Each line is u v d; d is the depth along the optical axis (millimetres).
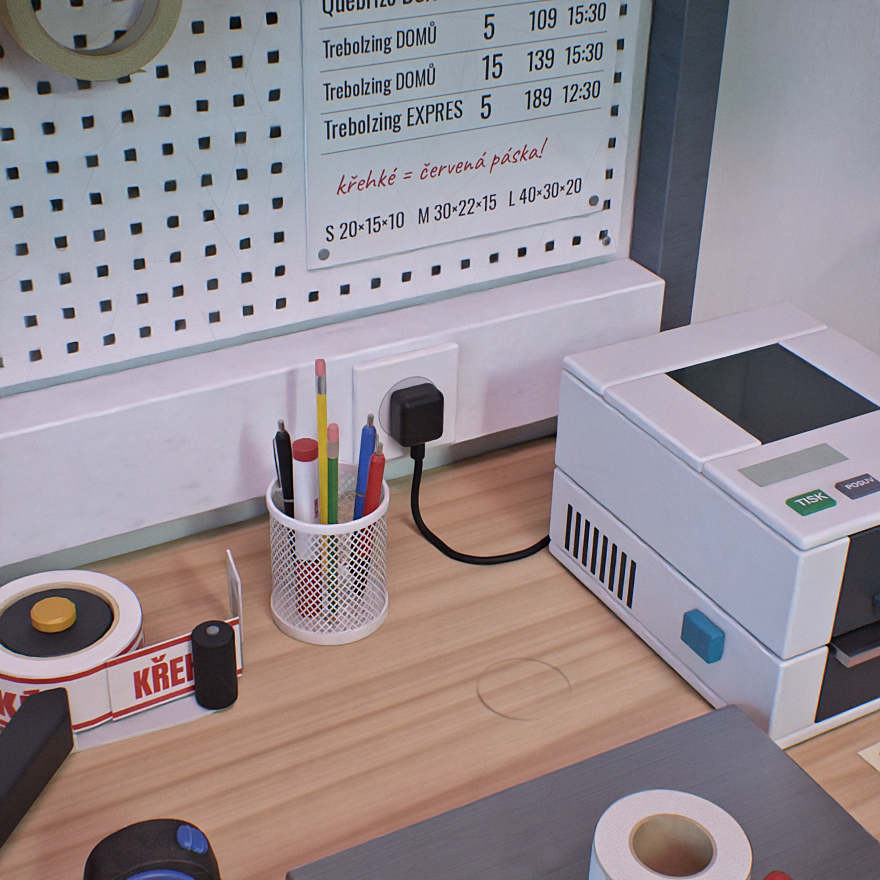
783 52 1209
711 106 1142
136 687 938
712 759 877
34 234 944
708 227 1256
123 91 930
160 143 958
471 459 1233
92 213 957
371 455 1012
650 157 1168
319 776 914
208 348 1068
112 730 940
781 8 1187
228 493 1068
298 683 987
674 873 784
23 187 927
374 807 892
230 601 1035
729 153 1230
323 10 967
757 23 1182
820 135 1272
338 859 804
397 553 1116
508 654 1018
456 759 929
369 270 1083
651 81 1144
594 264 1212
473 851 811
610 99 1115
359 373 1066
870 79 1271
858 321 1408
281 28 963
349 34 984
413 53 1014
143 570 1090
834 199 1316
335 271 1069
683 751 882
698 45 1109
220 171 988
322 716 960
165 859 766
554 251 1161
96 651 923
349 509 1058
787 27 1199
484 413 1155
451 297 1149
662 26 1117
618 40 1123
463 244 1114
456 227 1098
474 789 907
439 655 1016
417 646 1023
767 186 1269
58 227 950
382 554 1051
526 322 1134
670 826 768
